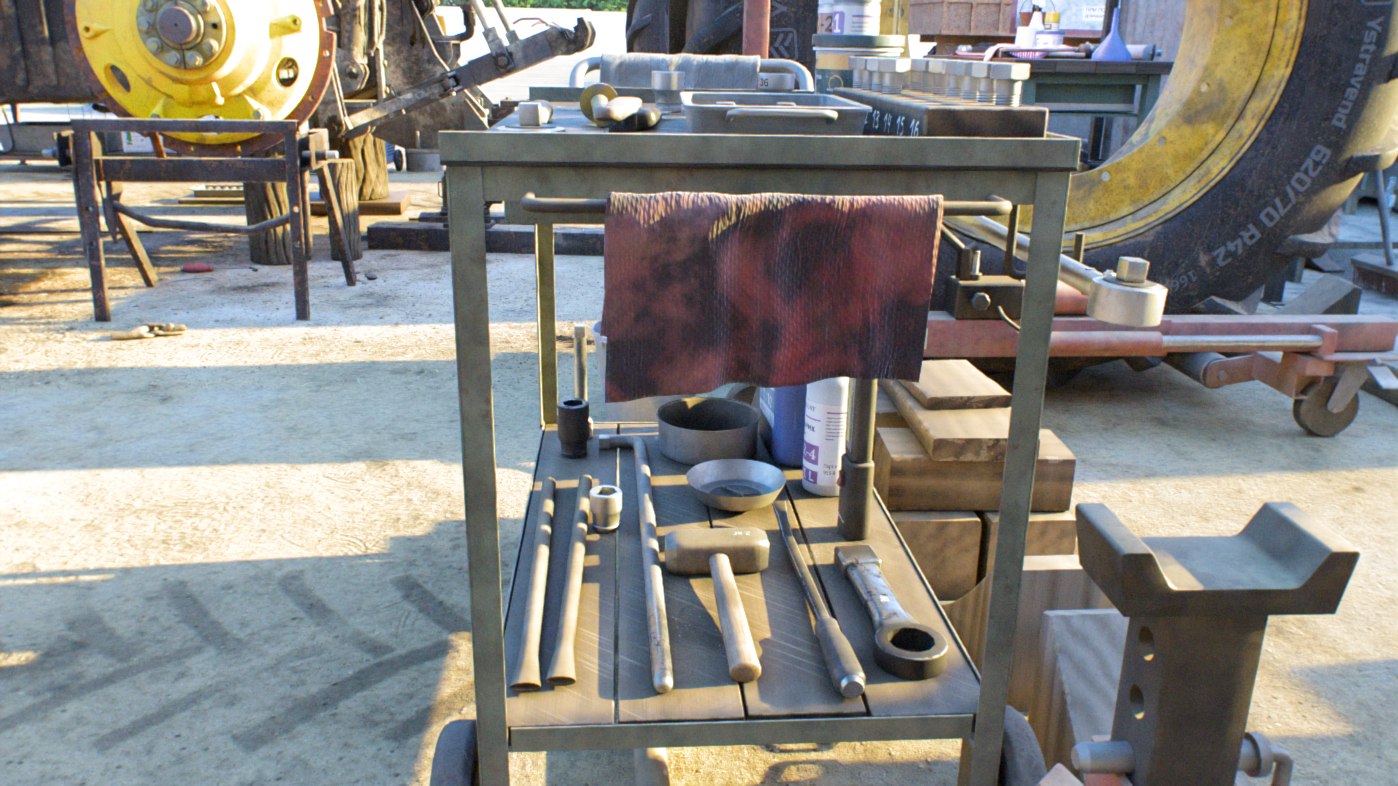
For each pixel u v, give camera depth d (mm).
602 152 906
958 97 1106
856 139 918
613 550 1464
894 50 1368
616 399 912
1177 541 806
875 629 1247
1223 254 2685
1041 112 953
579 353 1825
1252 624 756
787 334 908
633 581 1381
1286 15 2577
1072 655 1317
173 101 3562
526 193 902
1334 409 2619
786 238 886
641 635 1256
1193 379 2865
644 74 1886
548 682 1146
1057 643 1323
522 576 1388
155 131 3369
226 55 3464
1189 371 2855
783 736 1108
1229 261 2692
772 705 1128
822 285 903
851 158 923
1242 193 2654
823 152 920
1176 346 2505
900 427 2022
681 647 1233
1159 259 2691
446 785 1086
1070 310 2514
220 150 3696
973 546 1809
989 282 2478
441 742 1128
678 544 1382
